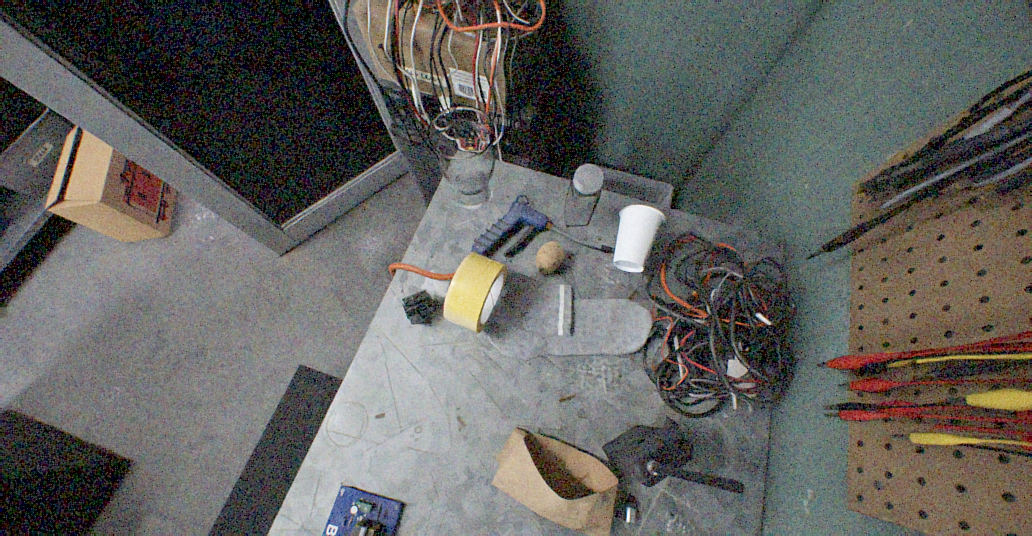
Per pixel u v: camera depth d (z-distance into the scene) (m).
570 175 1.271
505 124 0.845
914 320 0.310
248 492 1.163
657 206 0.568
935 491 0.257
